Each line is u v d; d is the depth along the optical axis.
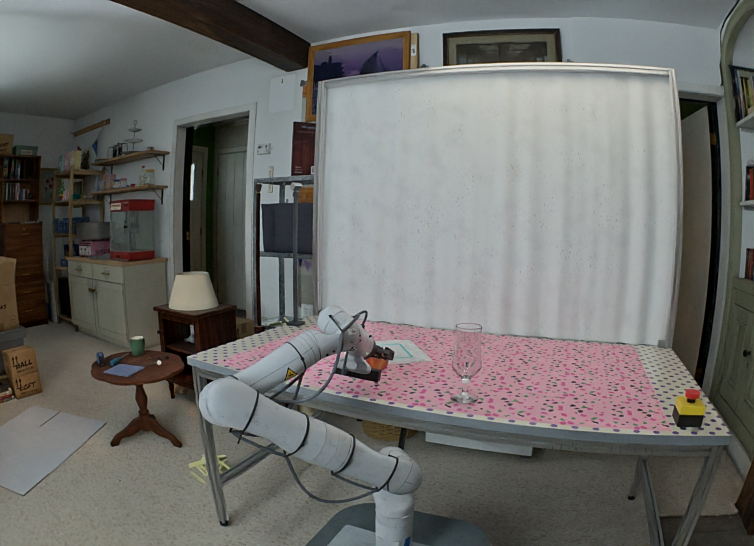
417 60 2.708
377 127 1.897
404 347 1.564
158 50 2.787
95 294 3.459
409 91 1.834
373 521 1.138
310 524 1.488
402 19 2.614
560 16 2.347
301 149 2.558
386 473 0.866
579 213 1.622
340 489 1.759
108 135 4.053
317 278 2.027
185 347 2.525
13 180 3.429
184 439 2.044
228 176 5.327
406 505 0.923
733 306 2.043
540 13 2.350
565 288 1.665
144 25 2.302
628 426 0.879
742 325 1.887
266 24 2.505
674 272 1.453
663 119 1.443
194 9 1.916
